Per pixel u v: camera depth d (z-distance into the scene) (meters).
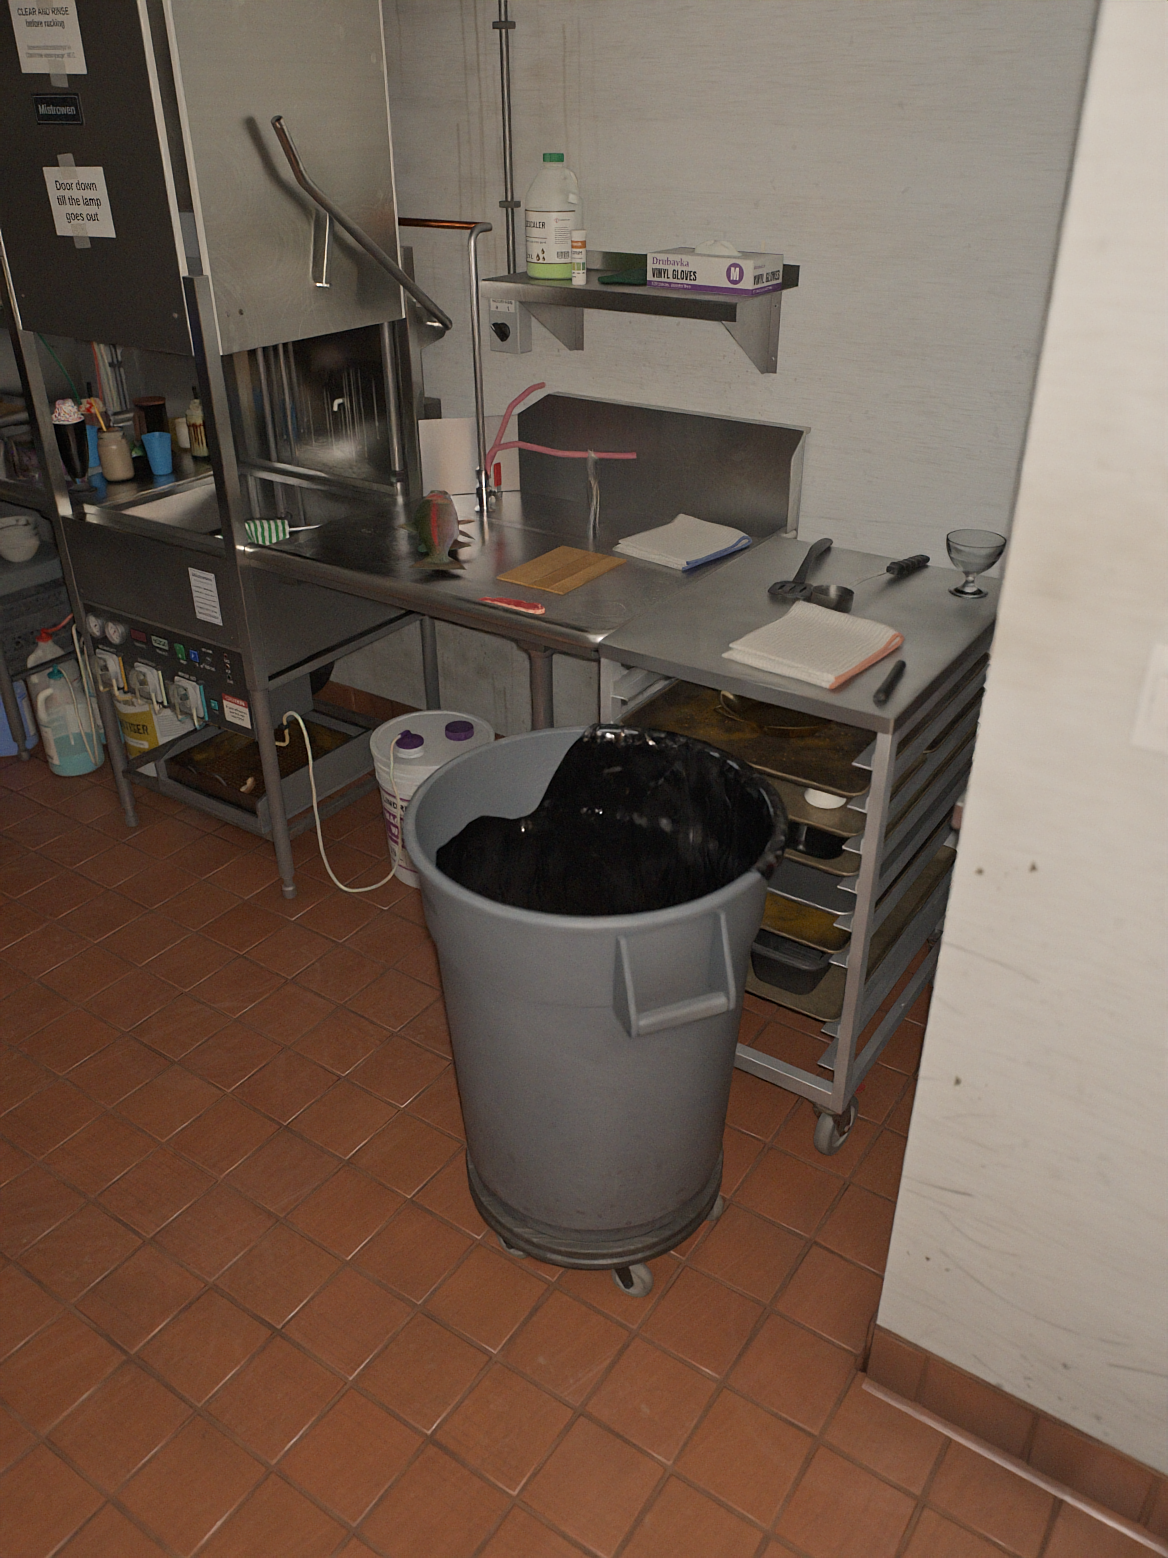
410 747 2.886
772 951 2.139
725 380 2.669
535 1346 1.948
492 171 2.782
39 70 2.319
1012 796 1.350
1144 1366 1.578
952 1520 1.709
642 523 2.823
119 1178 2.255
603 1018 1.664
